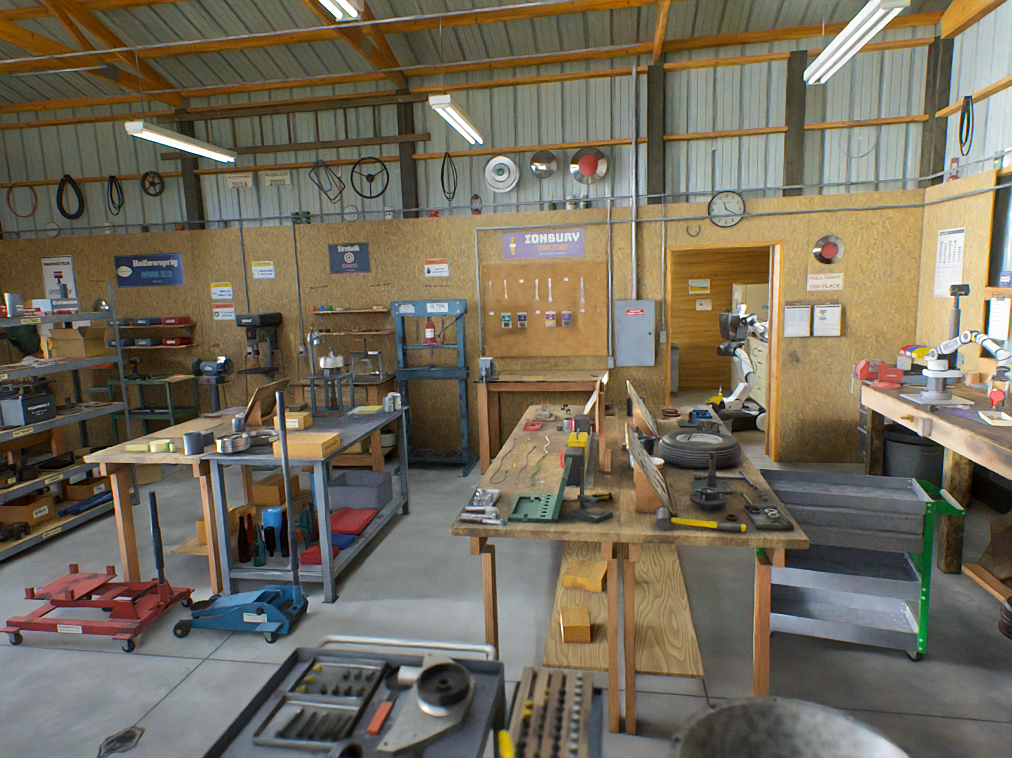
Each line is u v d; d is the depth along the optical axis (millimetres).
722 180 5897
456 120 4928
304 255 6572
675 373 9355
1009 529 3708
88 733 2675
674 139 5835
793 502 2982
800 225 5713
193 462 3668
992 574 3697
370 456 6214
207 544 3802
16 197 7203
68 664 3178
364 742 1386
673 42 5744
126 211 7001
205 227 6864
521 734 1234
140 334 7046
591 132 6029
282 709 1502
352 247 6467
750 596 3582
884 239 5614
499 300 6268
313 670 1649
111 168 6947
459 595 3709
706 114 5835
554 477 3048
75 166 7021
